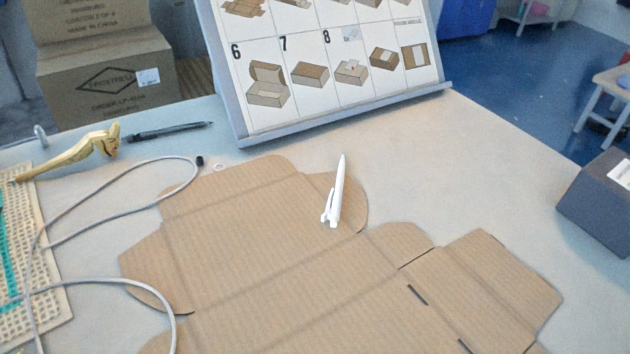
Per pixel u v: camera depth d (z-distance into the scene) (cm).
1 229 36.8
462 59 319.6
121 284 33.7
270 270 36.0
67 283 32.8
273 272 35.9
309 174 48.1
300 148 53.0
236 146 52.3
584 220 42.9
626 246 38.8
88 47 155.9
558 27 459.5
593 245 41.5
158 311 32.0
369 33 61.0
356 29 59.7
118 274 34.6
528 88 283.3
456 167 51.9
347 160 51.5
